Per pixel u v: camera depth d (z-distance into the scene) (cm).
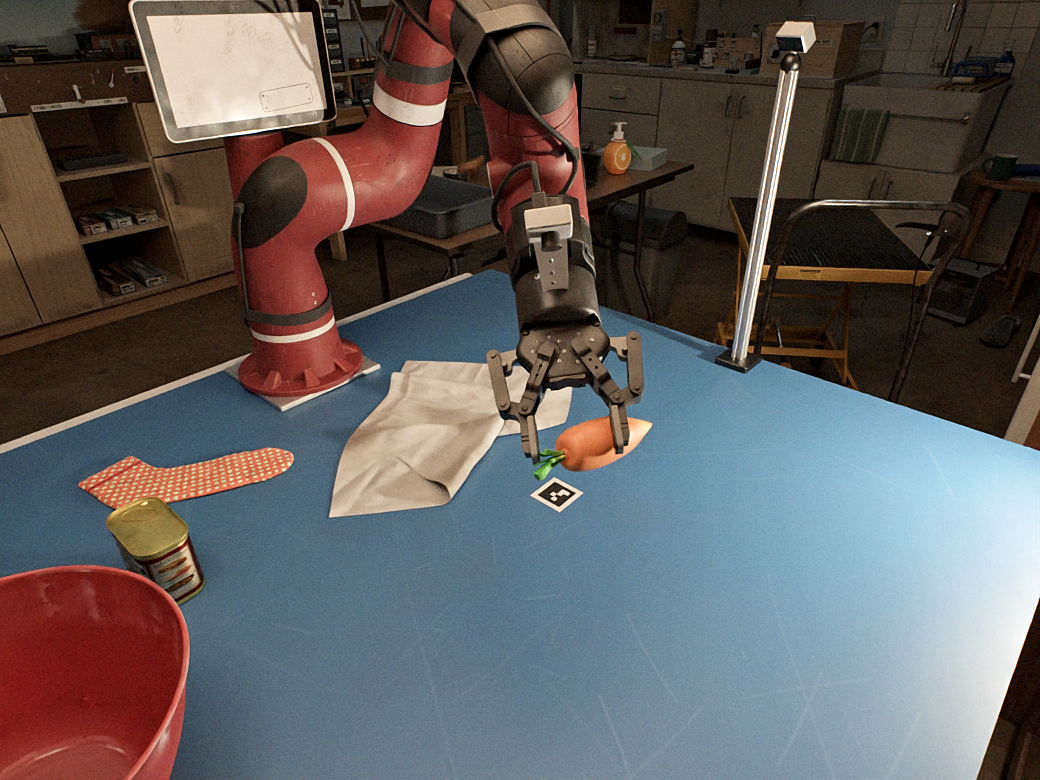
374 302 325.3
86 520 85.5
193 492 89.0
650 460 94.6
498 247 392.7
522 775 57.1
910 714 61.5
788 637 68.7
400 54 90.9
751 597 73.2
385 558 78.9
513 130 56.9
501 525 83.5
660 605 72.4
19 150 259.2
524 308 58.9
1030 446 114.7
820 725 60.6
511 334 129.9
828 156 345.7
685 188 391.3
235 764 58.3
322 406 108.1
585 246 58.8
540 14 54.0
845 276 182.9
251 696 63.8
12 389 257.5
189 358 277.5
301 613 72.2
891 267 181.8
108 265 341.8
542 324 58.8
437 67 92.6
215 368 120.2
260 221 93.3
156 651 58.1
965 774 57.0
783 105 96.1
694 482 90.2
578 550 79.6
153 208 313.5
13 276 271.0
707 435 99.7
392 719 61.6
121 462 94.9
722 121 361.4
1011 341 280.4
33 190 266.4
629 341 57.9
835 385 111.6
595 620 70.8
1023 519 83.5
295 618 71.6
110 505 87.4
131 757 58.4
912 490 88.4
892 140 314.3
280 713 62.3
